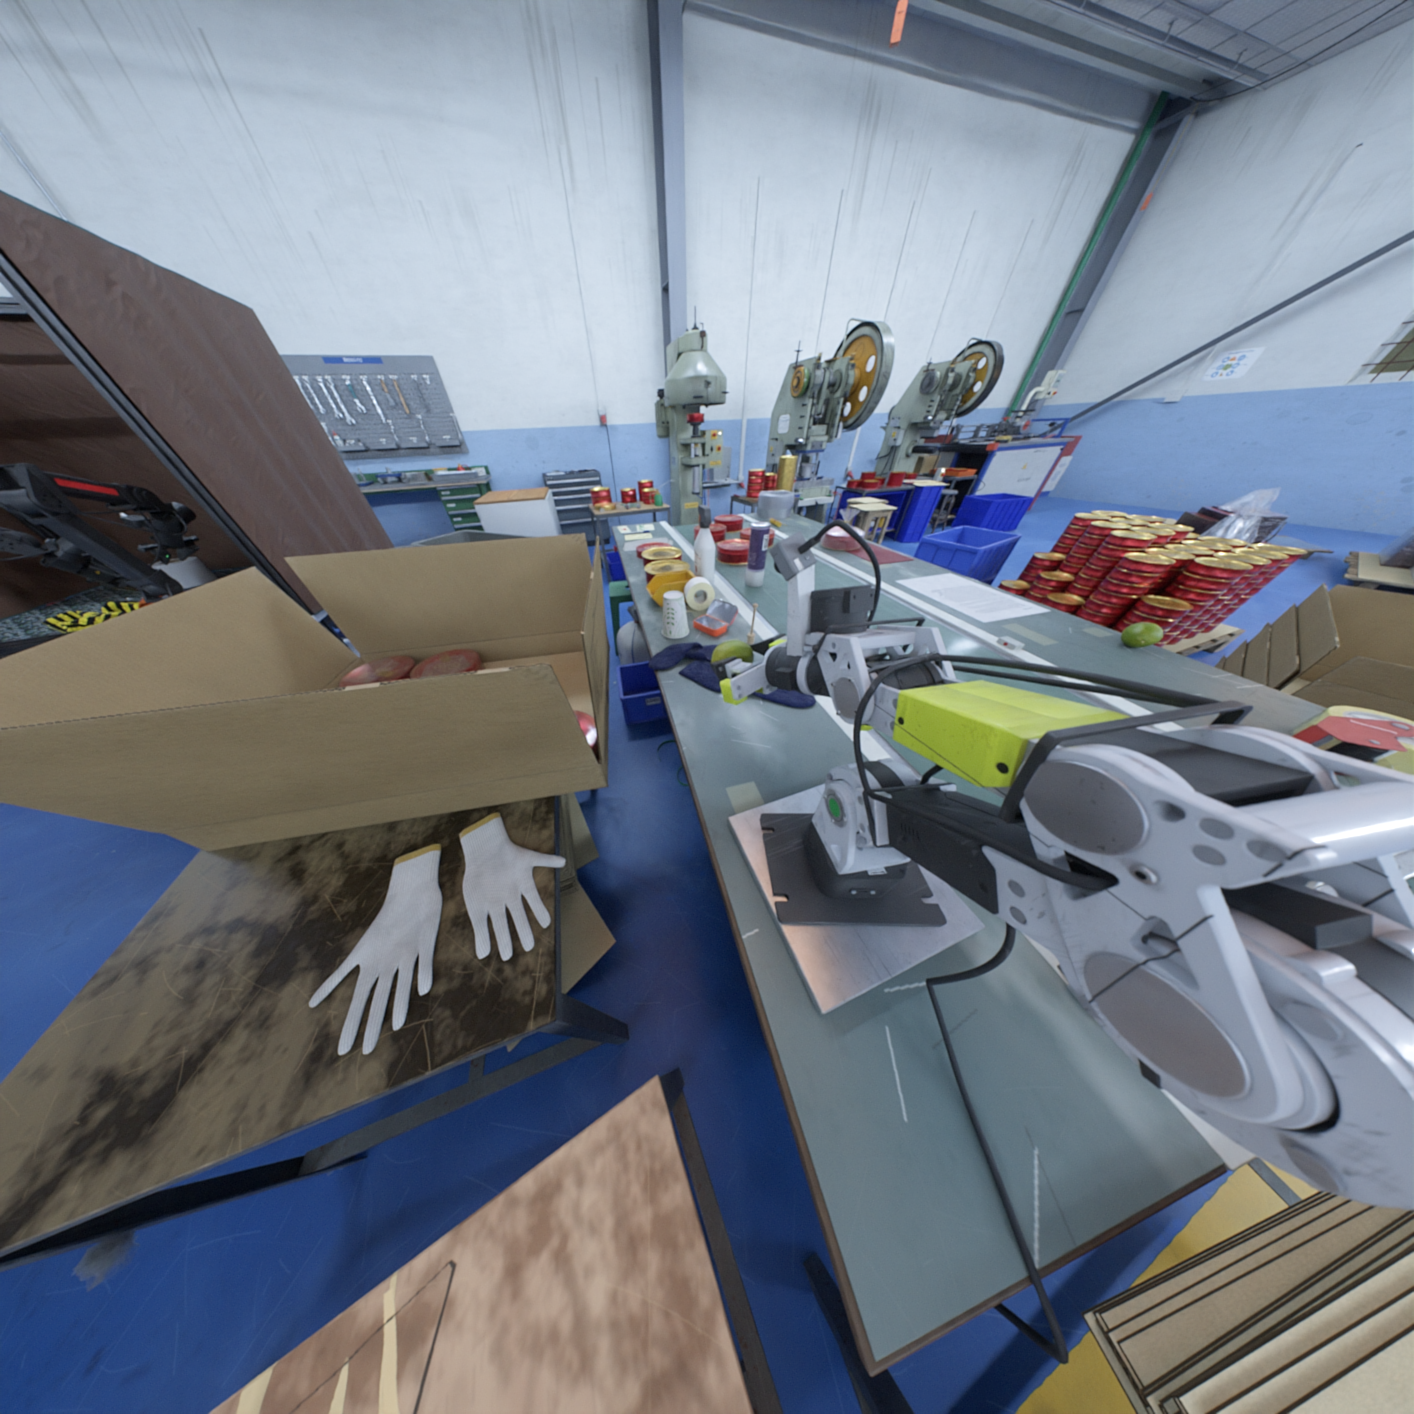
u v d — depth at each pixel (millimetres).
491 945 442
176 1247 619
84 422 1332
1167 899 107
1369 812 92
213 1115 337
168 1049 376
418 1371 240
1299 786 112
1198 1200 615
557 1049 699
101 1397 522
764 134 3117
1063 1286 559
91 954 992
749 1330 474
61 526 891
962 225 4016
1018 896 165
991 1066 276
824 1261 584
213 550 1675
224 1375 531
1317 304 3563
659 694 1575
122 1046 380
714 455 3293
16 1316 575
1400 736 454
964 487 4586
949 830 200
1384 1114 82
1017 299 4729
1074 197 4217
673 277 3290
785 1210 623
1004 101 3502
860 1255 216
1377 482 3503
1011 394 5607
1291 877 121
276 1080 354
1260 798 119
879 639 275
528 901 472
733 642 471
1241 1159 237
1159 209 4262
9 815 1399
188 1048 376
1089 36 3235
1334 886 114
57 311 719
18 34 1985
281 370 1363
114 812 446
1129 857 115
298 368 3036
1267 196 3663
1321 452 3720
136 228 2436
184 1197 463
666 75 2613
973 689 210
